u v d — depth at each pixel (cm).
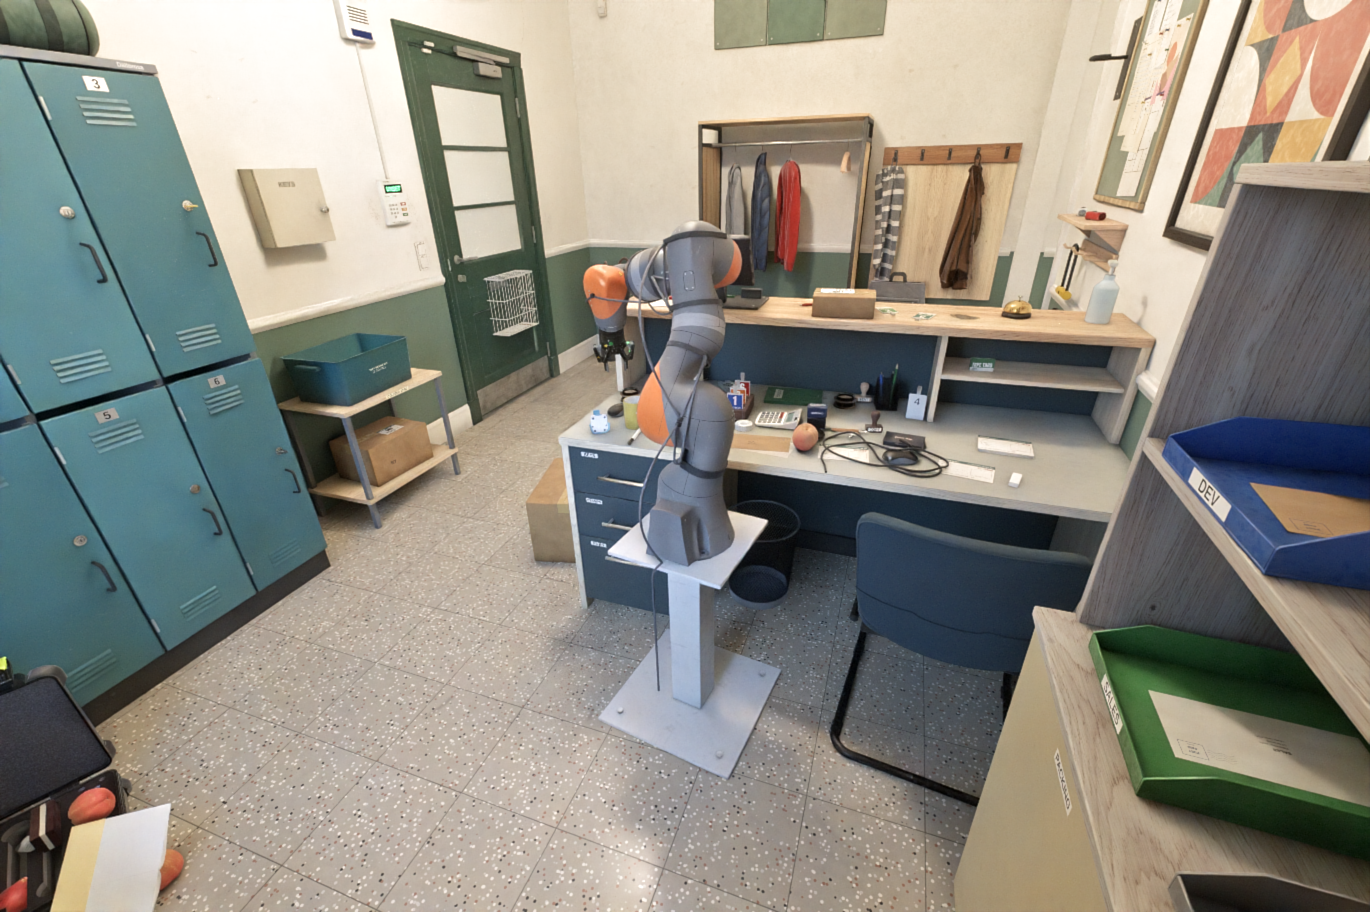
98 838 141.6
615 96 451.4
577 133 470.5
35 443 161.1
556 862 146.3
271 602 234.3
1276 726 77.4
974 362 193.4
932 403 196.8
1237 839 65.3
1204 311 72.7
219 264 197.5
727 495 243.4
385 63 298.3
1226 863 63.1
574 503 207.5
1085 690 83.5
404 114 313.0
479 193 377.3
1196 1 172.3
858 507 246.2
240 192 242.7
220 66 230.2
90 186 164.7
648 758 171.2
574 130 466.0
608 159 473.5
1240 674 84.4
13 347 154.7
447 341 365.1
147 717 188.5
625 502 199.3
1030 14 353.6
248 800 162.7
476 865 146.1
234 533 214.0
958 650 143.6
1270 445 70.9
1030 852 87.5
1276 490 66.3
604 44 438.4
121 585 184.0
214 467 204.6
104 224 168.5
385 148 304.7
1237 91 141.7
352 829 154.8
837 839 149.8
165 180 180.5
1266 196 66.4
